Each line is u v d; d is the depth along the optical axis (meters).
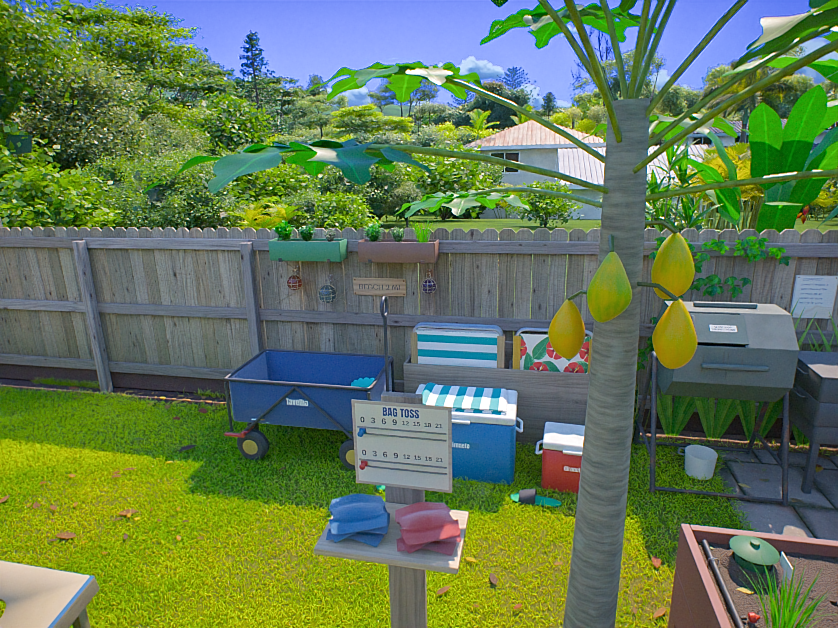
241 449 3.324
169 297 4.117
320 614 2.203
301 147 0.842
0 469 3.283
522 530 2.658
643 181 1.114
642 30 1.007
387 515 1.612
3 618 1.973
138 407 4.103
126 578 2.398
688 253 1.167
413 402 1.582
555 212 15.612
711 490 2.908
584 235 3.339
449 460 1.601
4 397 4.341
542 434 3.390
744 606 1.318
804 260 3.110
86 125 19.902
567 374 3.253
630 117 1.075
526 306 3.534
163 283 4.095
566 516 2.756
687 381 2.739
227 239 3.837
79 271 4.104
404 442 1.618
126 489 3.071
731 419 3.355
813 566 1.439
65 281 4.287
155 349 4.271
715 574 1.403
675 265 1.161
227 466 3.288
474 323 3.601
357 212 11.645
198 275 4.010
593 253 3.316
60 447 3.561
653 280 1.204
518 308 3.549
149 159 22.992
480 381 3.387
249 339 4.059
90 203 11.095
